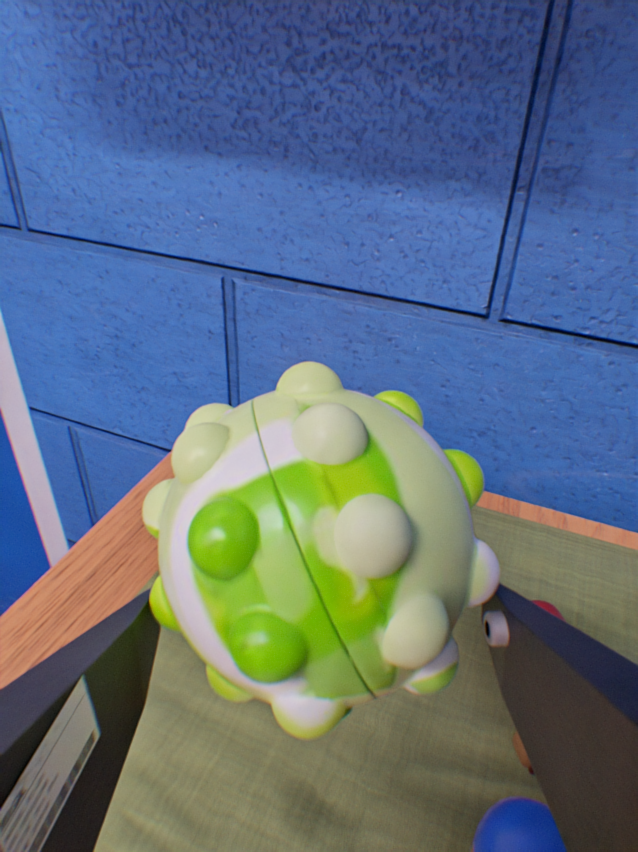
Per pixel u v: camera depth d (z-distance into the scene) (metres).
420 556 0.091
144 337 0.527
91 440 0.634
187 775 0.255
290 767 0.259
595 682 0.082
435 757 0.265
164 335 0.517
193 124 0.407
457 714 0.282
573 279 0.365
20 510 0.801
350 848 0.234
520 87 0.323
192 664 0.299
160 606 0.111
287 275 0.440
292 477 0.090
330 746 0.267
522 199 0.352
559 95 0.318
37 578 0.886
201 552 0.086
